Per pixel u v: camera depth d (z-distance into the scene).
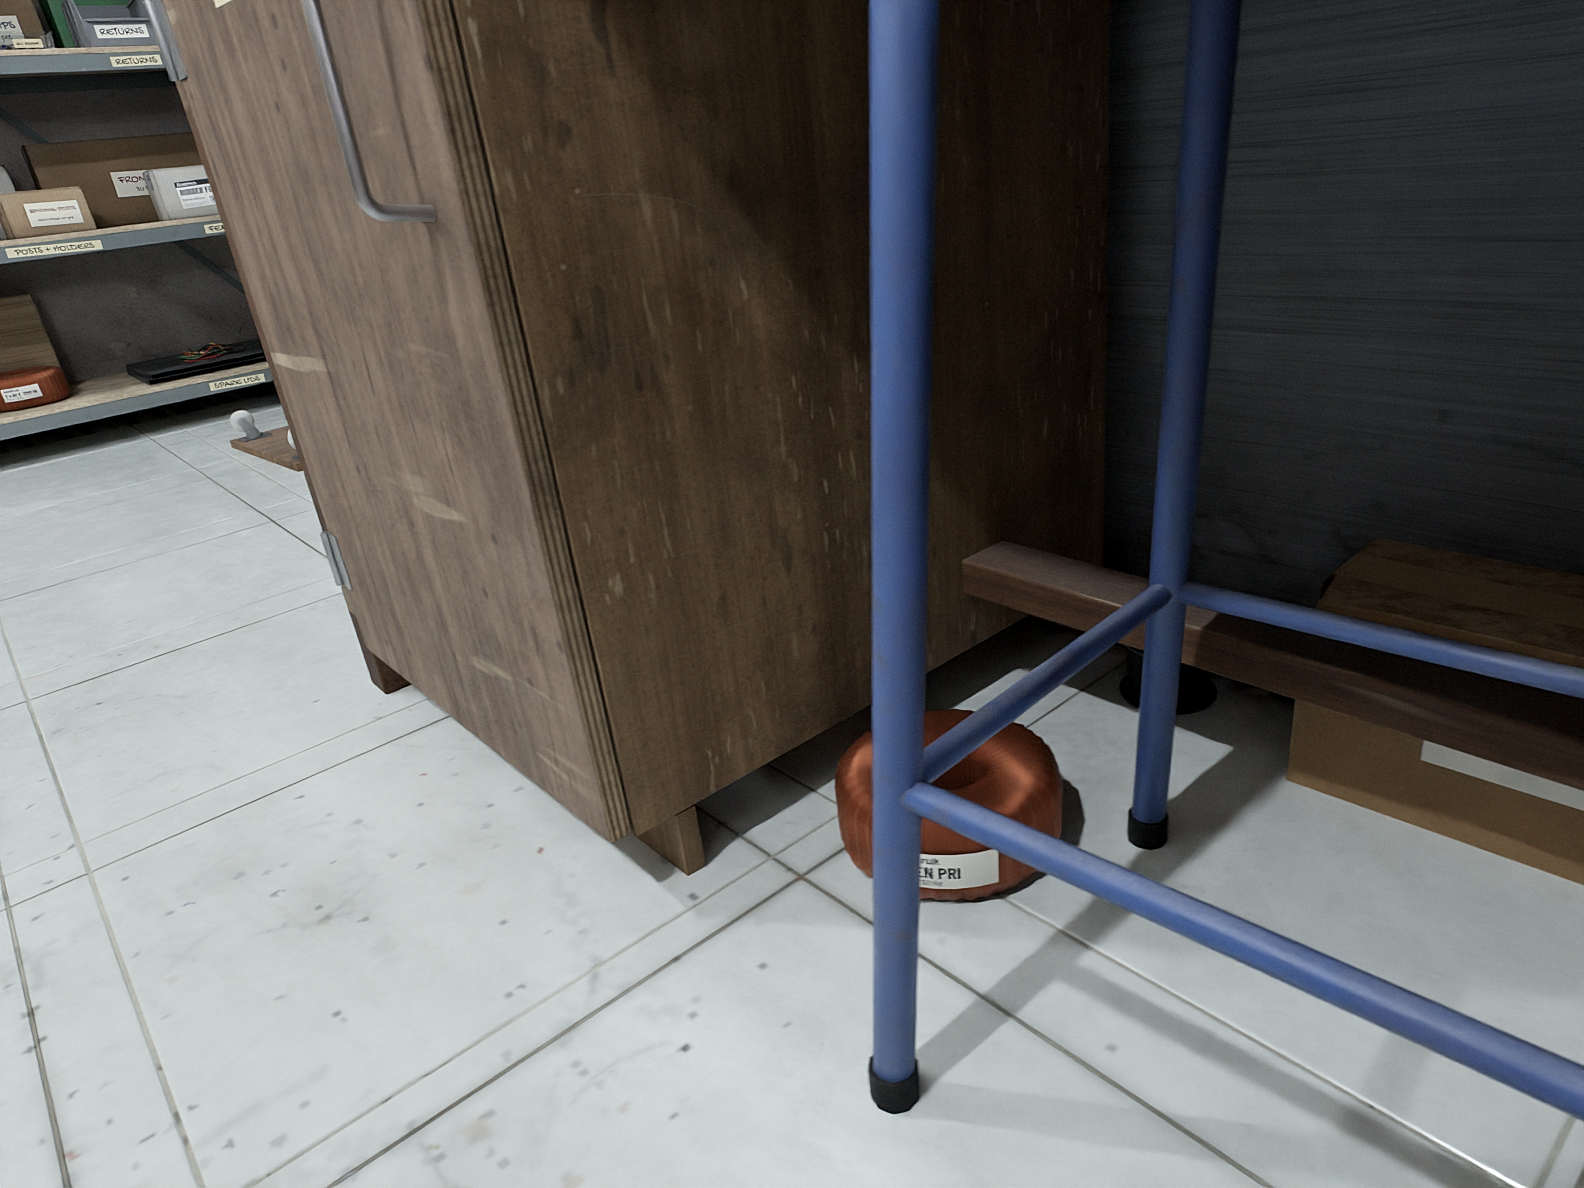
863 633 0.903
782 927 0.773
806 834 0.876
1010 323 0.925
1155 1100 0.605
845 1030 0.678
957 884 0.756
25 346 2.714
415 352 0.719
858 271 0.790
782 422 0.779
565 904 0.823
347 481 0.969
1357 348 0.937
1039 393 0.980
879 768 0.515
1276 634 0.771
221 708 1.206
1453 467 0.912
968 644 1.009
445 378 0.694
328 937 0.815
